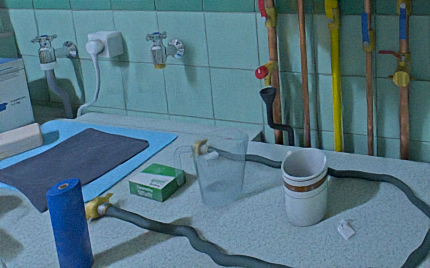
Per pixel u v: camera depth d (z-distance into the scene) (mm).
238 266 440
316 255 458
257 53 769
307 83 722
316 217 511
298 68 749
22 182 596
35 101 979
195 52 811
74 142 745
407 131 677
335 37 682
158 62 754
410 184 597
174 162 681
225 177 629
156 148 728
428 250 453
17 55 964
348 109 734
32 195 571
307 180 493
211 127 822
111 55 833
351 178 617
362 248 467
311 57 736
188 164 673
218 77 806
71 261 426
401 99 668
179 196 581
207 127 822
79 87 925
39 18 921
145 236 498
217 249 458
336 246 472
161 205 561
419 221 513
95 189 600
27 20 934
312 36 728
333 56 688
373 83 711
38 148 740
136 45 852
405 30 612
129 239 493
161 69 845
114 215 526
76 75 921
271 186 601
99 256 466
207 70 810
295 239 485
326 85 738
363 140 737
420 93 688
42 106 971
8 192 603
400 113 676
